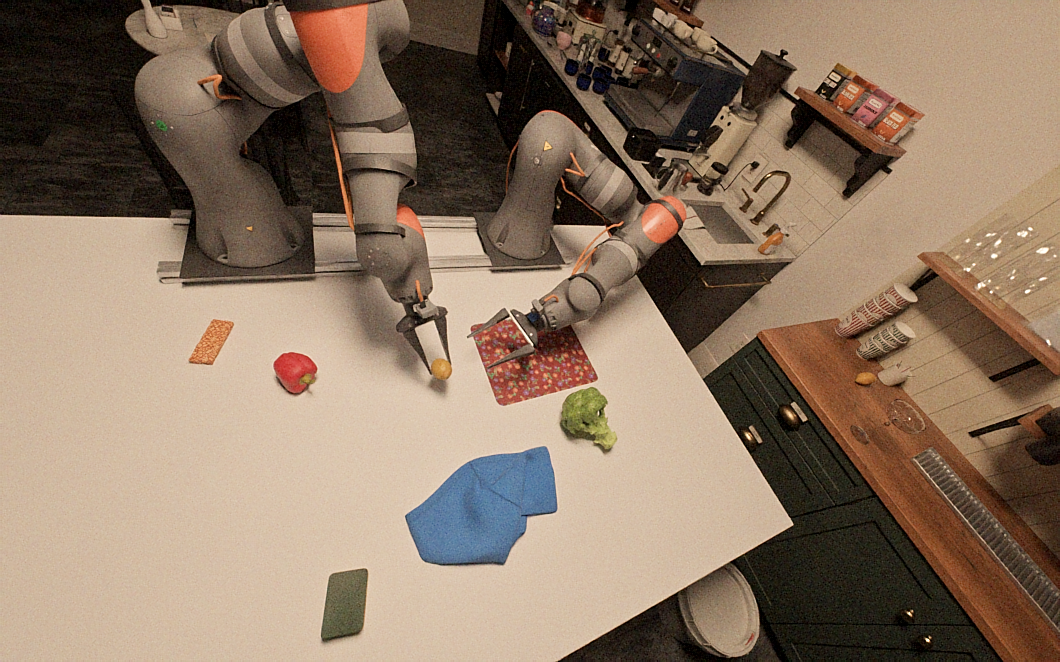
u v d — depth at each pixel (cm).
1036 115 115.7
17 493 64.0
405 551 75.7
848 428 125.2
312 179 242.7
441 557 75.3
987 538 112.4
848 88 146.4
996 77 122.0
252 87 67.6
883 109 138.3
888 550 115.8
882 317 145.2
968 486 126.3
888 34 144.6
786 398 139.5
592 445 102.8
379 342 101.7
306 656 63.0
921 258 127.9
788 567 145.5
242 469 75.6
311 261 105.0
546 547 84.1
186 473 72.5
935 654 108.1
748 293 200.4
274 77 66.0
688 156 218.6
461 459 89.9
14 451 67.0
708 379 169.8
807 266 179.0
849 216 161.9
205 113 71.1
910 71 140.1
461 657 68.8
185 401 79.6
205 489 71.9
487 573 77.8
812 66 168.7
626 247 108.2
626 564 87.2
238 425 79.9
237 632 62.2
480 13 427.4
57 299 83.8
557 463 96.7
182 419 77.5
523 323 100.8
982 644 98.6
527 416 102.0
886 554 116.4
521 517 84.8
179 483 71.3
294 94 70.1
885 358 153.1
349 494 78.6
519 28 289.7
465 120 351.9
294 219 105.2
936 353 139.3
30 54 232.4
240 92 71.4
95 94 229.1
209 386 82.7
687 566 91.2
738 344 215.6
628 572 86.3
